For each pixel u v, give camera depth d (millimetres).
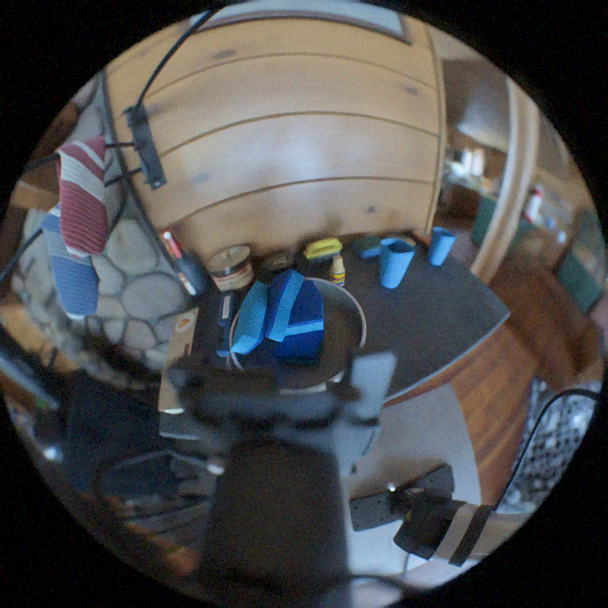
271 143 264
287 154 292
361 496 148
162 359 658
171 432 183
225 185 313
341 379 90
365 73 118
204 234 388
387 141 277
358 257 441
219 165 273
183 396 54
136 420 393
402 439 203
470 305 270
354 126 248
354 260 433
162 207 292
